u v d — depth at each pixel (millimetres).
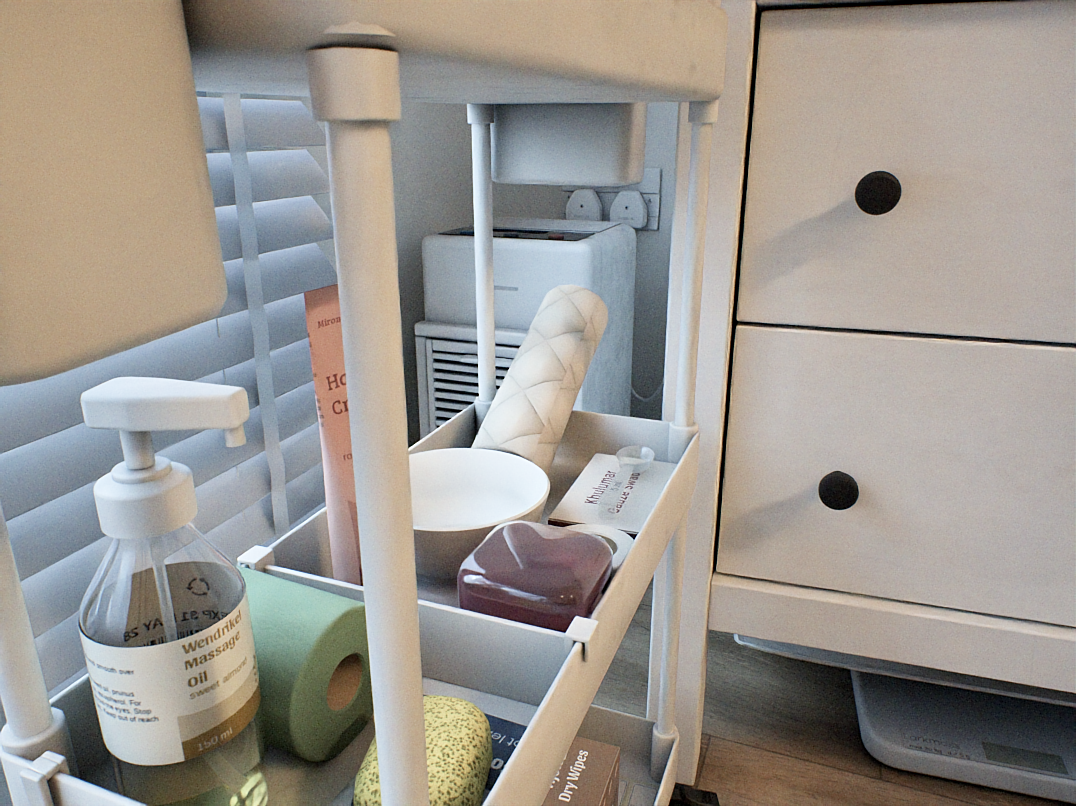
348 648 318
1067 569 565
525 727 332
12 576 255
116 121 136
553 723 298
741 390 596
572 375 563
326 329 338
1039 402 537
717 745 753
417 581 445
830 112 521
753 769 725
